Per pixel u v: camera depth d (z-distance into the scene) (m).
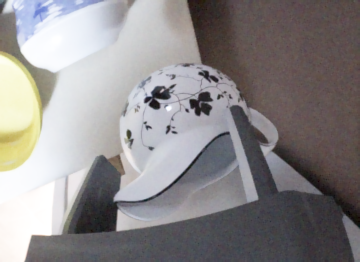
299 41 0.349
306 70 0.367
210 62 0.776
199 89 0.107
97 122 0.255
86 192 0.092
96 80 0.233
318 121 0.388
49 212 1.348
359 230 0.261
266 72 0.501
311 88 0.374
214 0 0.552
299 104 0.431
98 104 0.246
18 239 1.337
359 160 0.292
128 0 0.203
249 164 0.063
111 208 0.104
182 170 0.093
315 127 0.403
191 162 0.094
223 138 0.172
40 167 0.249
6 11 0.146
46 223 1.379
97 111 0.249
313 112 0.394
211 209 0.447
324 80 0.330
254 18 0.442
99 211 0.094
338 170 0.361
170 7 0.223
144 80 0.122
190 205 0.471
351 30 0.216
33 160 0.240
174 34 0.241
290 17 0.337
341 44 0.252
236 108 0.094
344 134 0.321
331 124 0.351
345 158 0.332
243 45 0.540
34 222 1.332
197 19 0.709
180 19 0.234
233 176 0.512
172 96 0.106
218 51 0.684
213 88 0.109
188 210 0.460
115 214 0.105
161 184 0.093
